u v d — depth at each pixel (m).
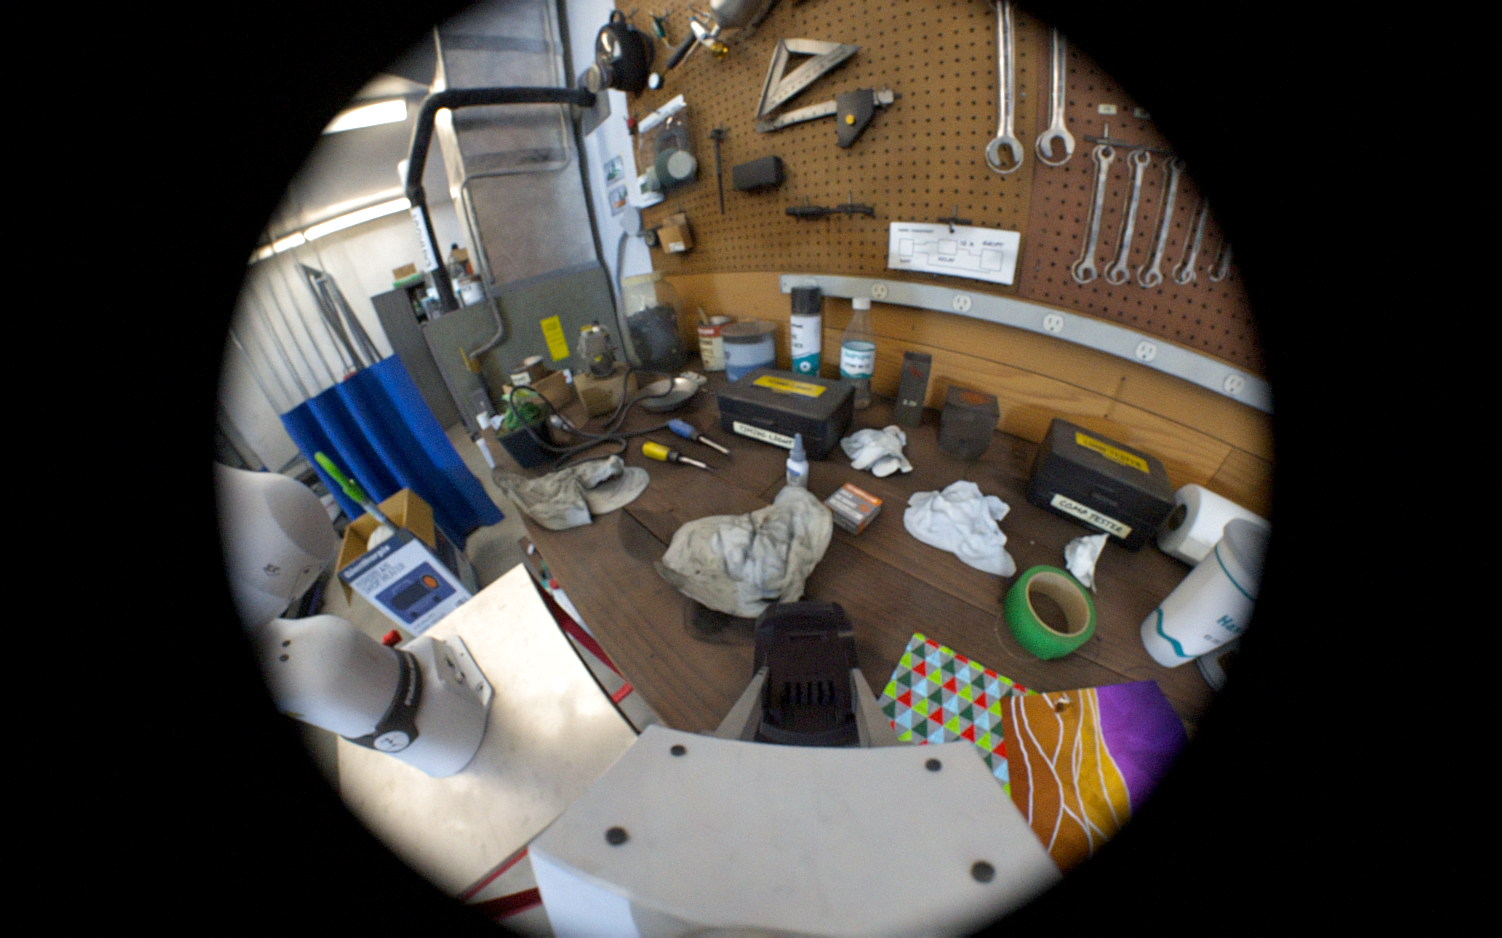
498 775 0.230
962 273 0.443
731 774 0.085
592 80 0.508
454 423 3.098
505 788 0.220
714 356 0.868
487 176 0.683
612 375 0.749
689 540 0.409
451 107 0.464
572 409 0.796
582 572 0.376
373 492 1.035
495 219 0.796
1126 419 0.356
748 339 0.679
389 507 1.061
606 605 0.337
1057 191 0.283
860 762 0.086
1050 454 0.340
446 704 0.242
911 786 0.069
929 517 0.376
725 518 0.436
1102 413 0.385
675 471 0.535
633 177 0.849
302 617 0.929
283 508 0.115
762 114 0.472
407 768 0.205
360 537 0.959
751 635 0.301
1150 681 0.157
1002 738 0.177
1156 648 0.171
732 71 0.458
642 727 0.896
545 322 1.077
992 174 0.333
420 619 0.994
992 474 0.450
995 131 0.290
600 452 0.607
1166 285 0.232
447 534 1.399
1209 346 0.213
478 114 0.573
